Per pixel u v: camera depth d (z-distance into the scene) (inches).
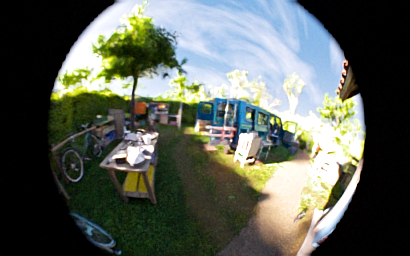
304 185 49.02
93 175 27.73
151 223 23.84
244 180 71.13
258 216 33.98
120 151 31.09
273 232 19.23
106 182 32.07
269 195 50.27
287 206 34.23
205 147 135.08
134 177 40.68
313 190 35.86
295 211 26.41
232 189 60.14
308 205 24.03
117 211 19.82
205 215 37.18
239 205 44.86
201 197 50.62
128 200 30.87
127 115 135.60
